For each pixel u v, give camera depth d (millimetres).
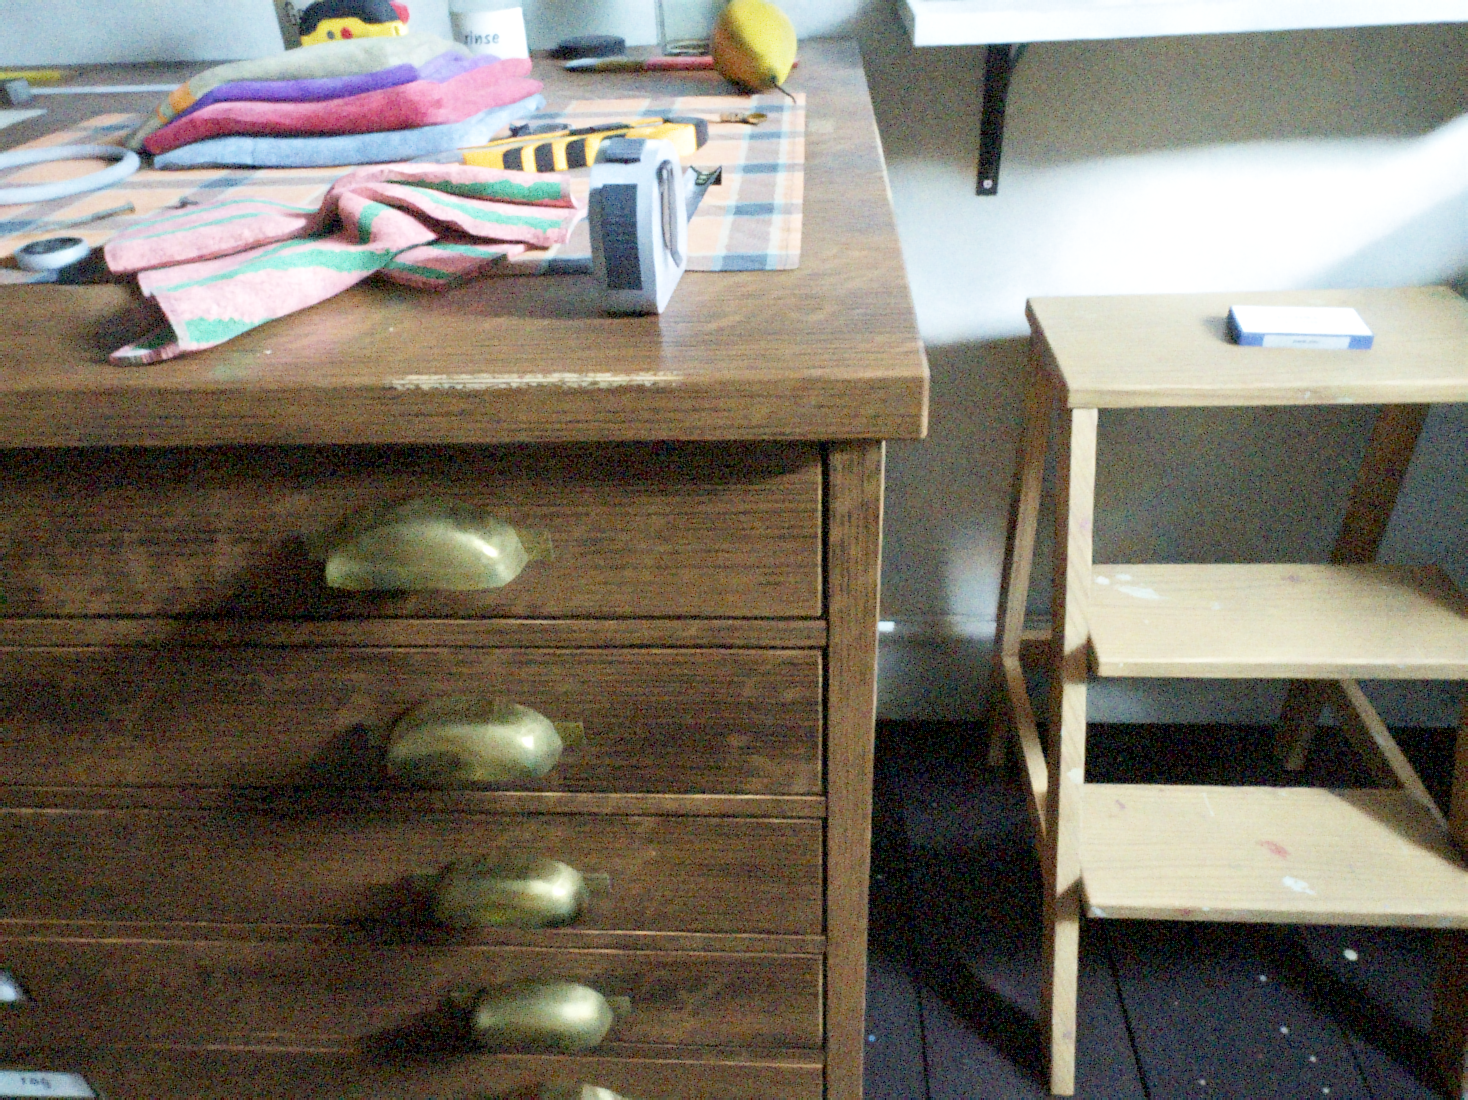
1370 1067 1048
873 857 1285
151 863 568
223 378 390
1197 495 1275
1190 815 1051
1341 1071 1046
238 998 634
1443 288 1062
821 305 425
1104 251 1118
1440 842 1012
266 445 402
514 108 726
